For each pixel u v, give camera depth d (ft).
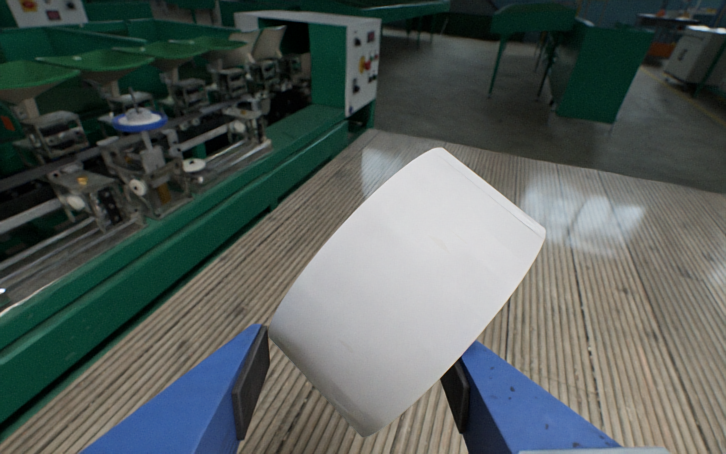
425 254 0.322
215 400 0.274
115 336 2.243
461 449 1.011
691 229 2.078
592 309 1.496
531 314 1.453
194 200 2.533
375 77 5.179
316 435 1.019
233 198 2.859
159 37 4.969
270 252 1.682
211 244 2.721
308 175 4.232
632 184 2.542
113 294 2.035
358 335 0.325
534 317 1.440
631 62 9.390
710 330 1.438
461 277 0.316
